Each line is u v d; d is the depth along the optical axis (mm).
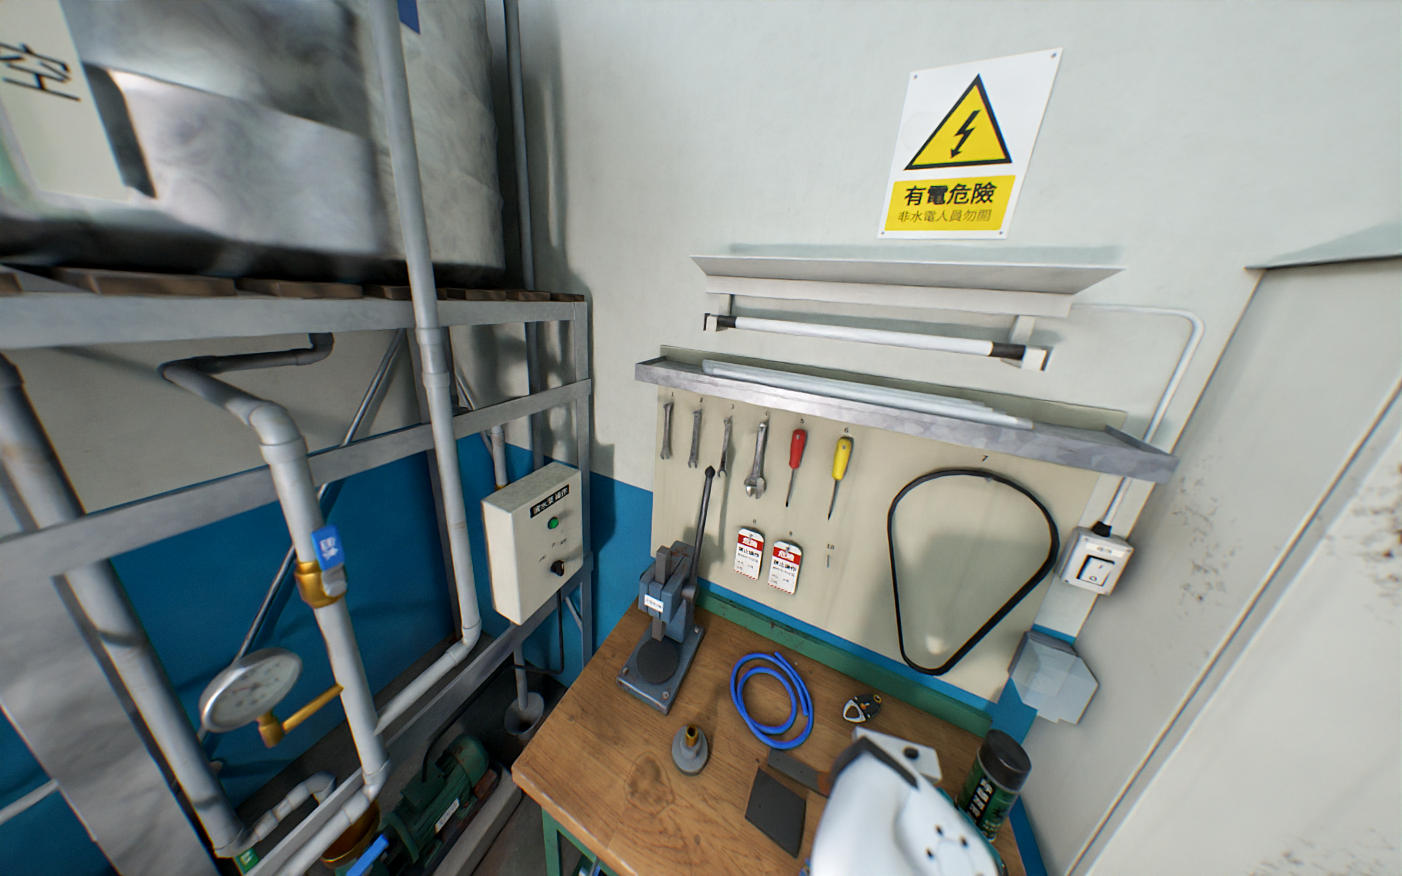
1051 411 626
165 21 390
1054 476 646
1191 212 517
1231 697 456
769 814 656
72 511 485
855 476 801
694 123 788
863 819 284
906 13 599
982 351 572
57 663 361
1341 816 438
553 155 968
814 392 676
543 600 874
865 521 815
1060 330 607
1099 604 661
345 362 1218
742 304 836
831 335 665
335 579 507
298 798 784
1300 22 445
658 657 891
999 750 623
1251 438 476
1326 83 447
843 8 633
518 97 901
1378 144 441
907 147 636
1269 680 437
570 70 888
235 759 1144
